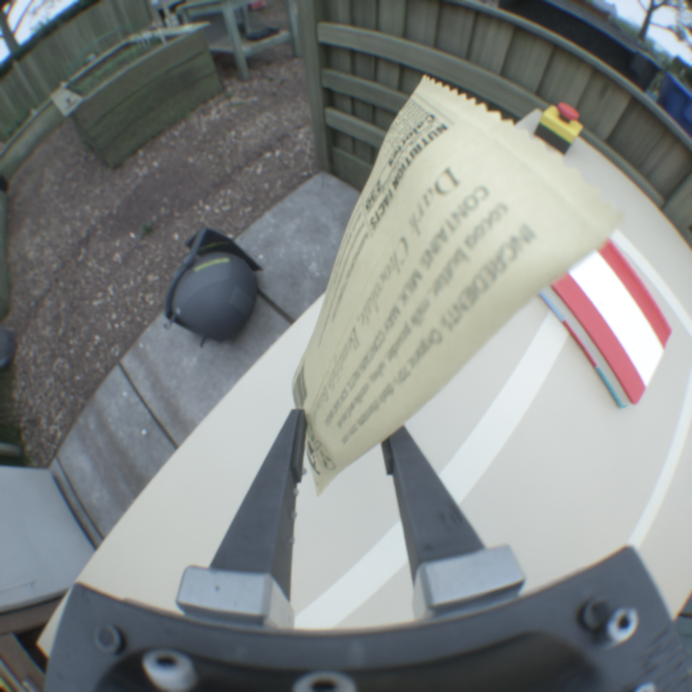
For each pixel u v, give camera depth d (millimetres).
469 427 284
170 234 1253
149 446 984
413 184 51
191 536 256
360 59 697
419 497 73
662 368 291
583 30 345
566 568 232
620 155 421
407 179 53
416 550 58
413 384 62
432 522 64
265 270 1168
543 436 278
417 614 52
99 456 966
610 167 403
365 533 259
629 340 271
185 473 275
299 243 1199
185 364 1068
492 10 320
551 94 440
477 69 494
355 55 693
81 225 1333
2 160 1493
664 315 313
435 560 53
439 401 292
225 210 1273
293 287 1143
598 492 255
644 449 263
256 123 1465
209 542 255
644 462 258
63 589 493
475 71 502
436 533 61
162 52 1028
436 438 282
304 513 265
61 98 1023
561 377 294
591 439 273
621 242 347
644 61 251
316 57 735
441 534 61
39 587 394
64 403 1037
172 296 893
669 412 273
